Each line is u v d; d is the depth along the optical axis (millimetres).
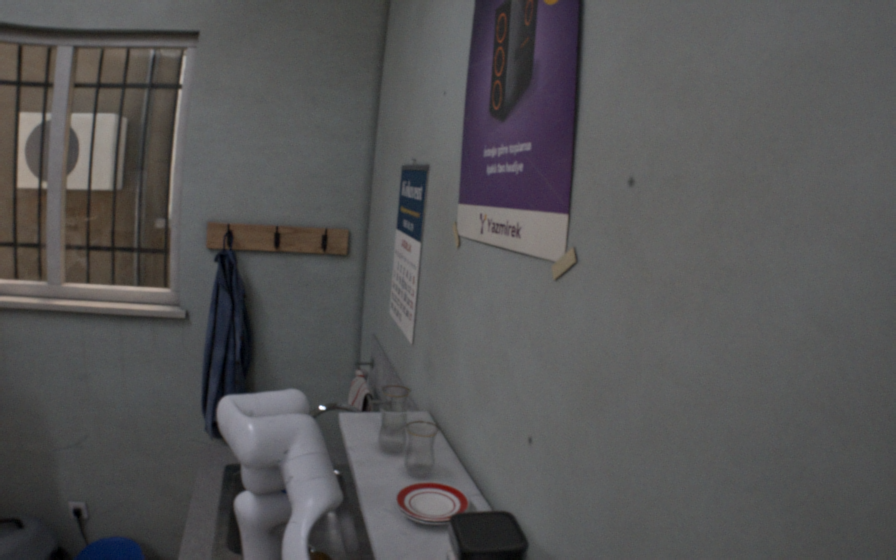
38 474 1831
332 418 2188
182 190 1871
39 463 1827
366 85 2009
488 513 586
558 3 644
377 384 1723
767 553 305
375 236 1927
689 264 422
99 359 1860
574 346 598
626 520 471
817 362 291
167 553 2057
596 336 555
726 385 371
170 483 2020
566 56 623
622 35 516
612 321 529
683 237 431
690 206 423
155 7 1710
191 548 1183
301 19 1891
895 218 242
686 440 408
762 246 345
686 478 401
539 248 688
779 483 307
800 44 302
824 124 288
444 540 693
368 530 715
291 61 1910
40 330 1764
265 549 1006
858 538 248
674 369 432
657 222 466
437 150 1188
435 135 1210
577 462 571
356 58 1980
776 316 329
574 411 587
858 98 263
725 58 375
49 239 1779
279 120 1937
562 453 604
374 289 1896
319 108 1973
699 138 411
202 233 1920
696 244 415
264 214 1980
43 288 1797
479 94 927
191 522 1294
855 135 266
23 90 3056
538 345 683
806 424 293
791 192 318
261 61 1877
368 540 1361
